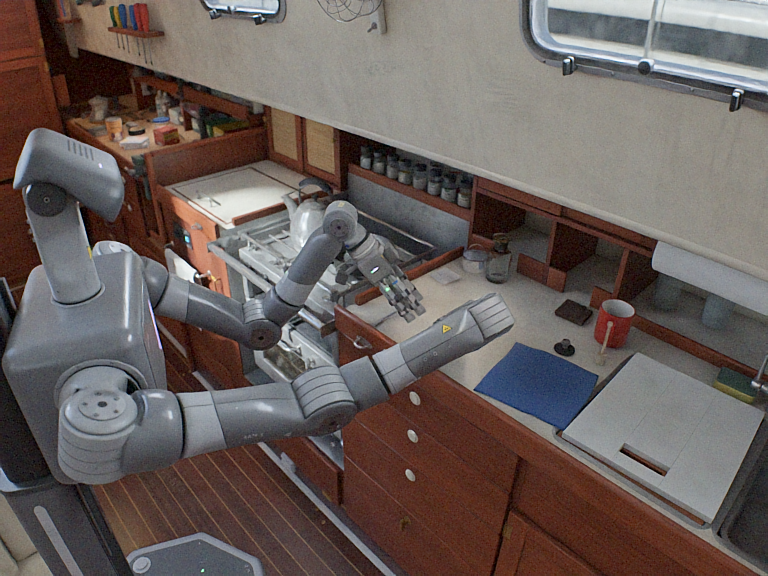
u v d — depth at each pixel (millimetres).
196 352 2386
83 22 2572
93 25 2476
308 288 1147
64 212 729
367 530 1654
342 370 879
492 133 1037
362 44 1174
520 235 1734
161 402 700
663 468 932
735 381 1093
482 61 964
